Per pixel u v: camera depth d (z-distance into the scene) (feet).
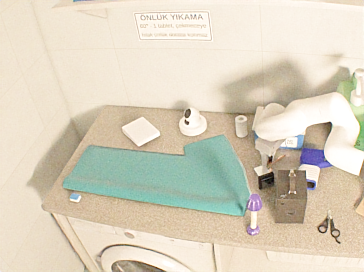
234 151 4.737
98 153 5.029
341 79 4.466
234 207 4.045
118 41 5.077
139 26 4.814
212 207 4.075
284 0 3.325
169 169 4.631
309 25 4.145
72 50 5.398
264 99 5.029
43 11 5.060
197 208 4.119
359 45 4.086
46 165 5.795
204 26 4.559
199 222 4.016
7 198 4.926
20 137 5.148
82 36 5.181
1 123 4.740
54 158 5.993
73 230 5.114
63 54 5.496
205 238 3.857
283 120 3.591
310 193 4.064
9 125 4.901
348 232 3.582
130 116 5.594
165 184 4.457
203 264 4.637
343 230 3.614
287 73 4.663
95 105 6.011
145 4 3.775
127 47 5.103
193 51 4.860
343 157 3.166
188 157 4.749
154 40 4.896
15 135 5.039
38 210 5.633
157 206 4.264
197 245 4.333
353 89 4.028
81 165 4.894
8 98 4.833
